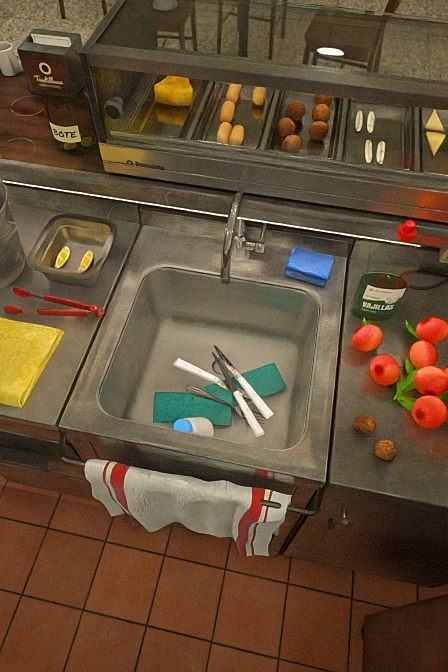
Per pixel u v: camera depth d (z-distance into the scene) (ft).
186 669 4.613
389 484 2.767
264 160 2.944
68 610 4.868
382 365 2.993
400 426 2.961
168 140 3.015
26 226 3.852
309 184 2.949
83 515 5.369
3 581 5.004
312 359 3.295
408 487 2.759
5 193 3.180
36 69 3.559
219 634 4.771
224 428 3.651
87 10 11.794
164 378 3.876
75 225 3.659
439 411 2.815
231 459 2.837
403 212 2.975
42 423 2.955
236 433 3.630
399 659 3.513
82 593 4.953
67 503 5.437
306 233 3.620
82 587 4.982
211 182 3.090
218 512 3.173
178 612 4.870
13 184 3.828
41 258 3.486
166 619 4.836
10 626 4.792
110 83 2.929
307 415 3.026
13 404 2.963
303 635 4.774
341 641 4.750
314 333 3.478
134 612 4.866
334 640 4.754
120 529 5.294
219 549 5.194
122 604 4.903
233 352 4.020
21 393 2.976
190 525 3.752
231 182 3.058
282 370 3.927
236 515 3.197
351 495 2.886
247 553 3.799
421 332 3.112
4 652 4.671
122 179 3.204
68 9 11.812
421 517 2.953
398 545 3.593
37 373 3.101
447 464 2.834
